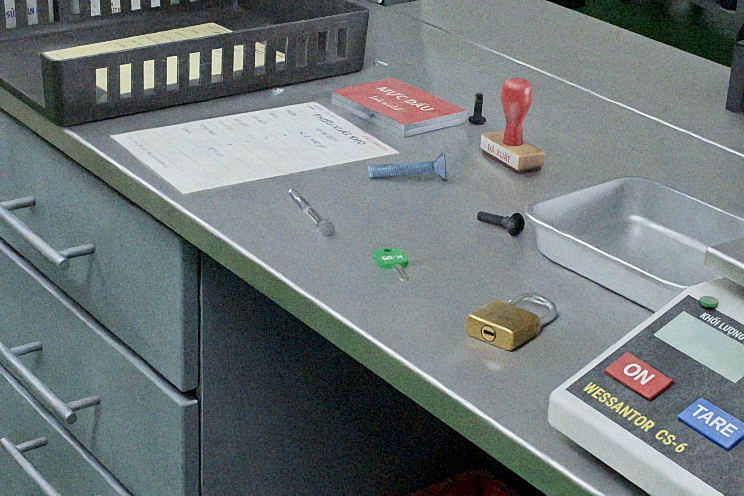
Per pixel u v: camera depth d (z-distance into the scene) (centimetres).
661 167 136.7
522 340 104.9
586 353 104.7
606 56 165.5
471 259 117.6
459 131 142.7
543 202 119.4
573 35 172.1
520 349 104.8
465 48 166.0
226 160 133.3
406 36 169.0
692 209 121.4
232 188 128.1
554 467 92.1
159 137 137.6
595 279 114.1
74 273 147.1
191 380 133.8
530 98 133.1
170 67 154.1
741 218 118.1
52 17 184.1
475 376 101.2
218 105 146.3
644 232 123.3
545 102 151.1
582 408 91.4
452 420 99.5
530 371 102.1
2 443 161.5
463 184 131.1
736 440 85.7
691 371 91.2
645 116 148.7
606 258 111.2
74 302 151.0
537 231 117.6
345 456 148.5
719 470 84.7
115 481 151.6
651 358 92.9
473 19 176.1
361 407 147.4
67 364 153.5
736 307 94.5
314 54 152.5
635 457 87.7
